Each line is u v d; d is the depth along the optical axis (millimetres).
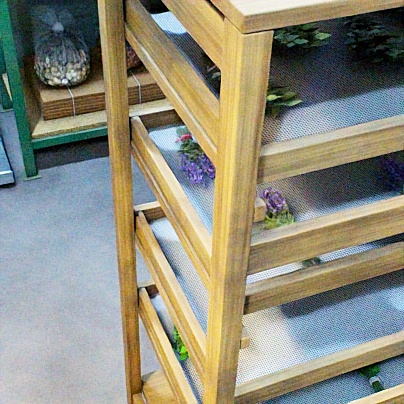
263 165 707
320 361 1032
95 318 2056
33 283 2162
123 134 1142
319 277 875
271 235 750
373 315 1148
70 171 2624
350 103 843
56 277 2184
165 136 1163
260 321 1130
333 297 1176
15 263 2229
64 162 2669
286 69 907
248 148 638
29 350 1959
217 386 881
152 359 1943
